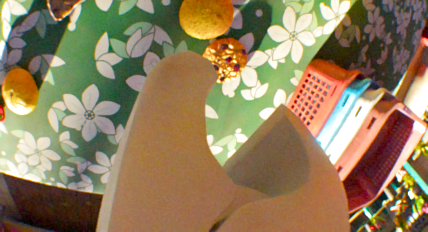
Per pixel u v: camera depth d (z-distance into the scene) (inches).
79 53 10.65
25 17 8.09
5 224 46.84
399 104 9.13
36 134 12.15
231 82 14.87
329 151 12.74
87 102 12.43
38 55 9.64
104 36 10.68
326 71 13.94
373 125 9.68
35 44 9.22
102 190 16.99
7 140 11.33
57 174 14.59
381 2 14.49
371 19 15.31
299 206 2.03
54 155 13.58
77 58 10.76
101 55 11.21
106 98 12.75
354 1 13.78
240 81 15.04
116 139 14.58
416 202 86.97
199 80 2.88
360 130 10.85
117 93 12.82
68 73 11.00
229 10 10.92
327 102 13.39
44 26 8.94
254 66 14.70
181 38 12.21
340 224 2.15
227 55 13.09
